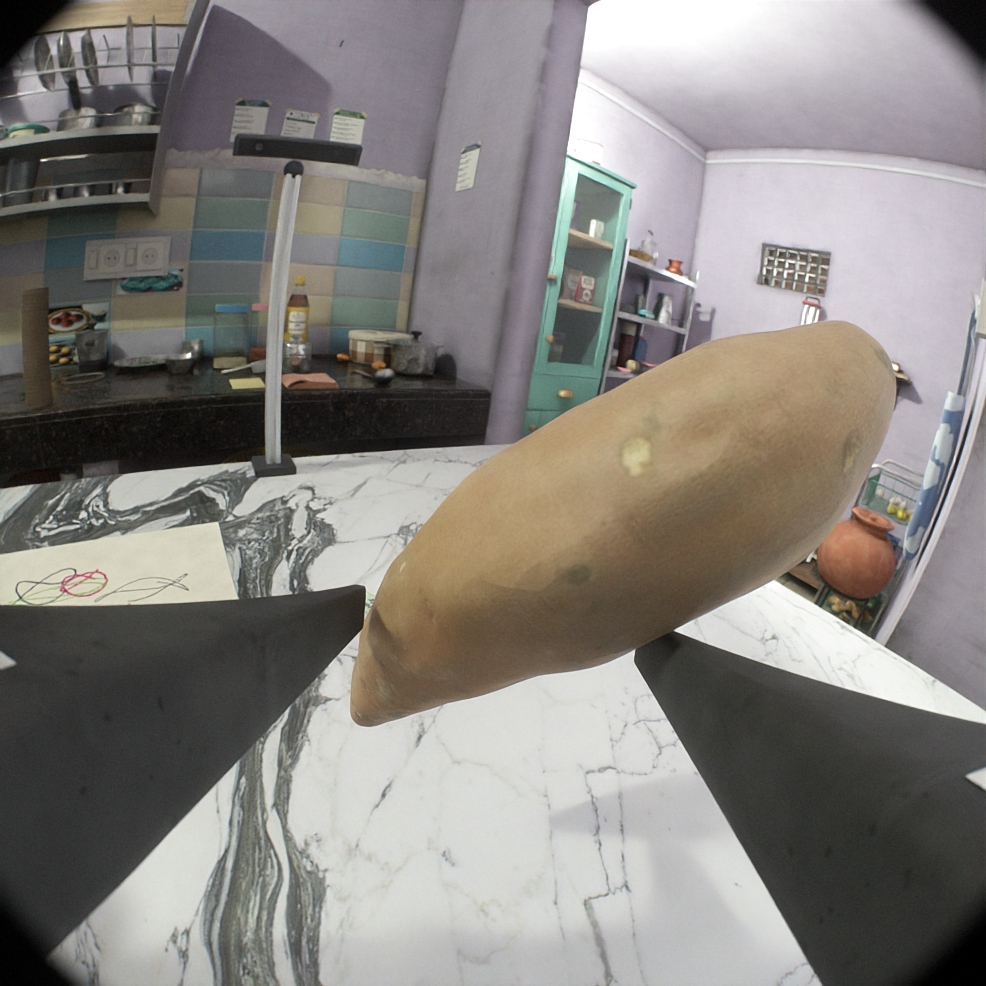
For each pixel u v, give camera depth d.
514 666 0.097
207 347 1.186
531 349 1.174
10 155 0.507
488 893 0.171
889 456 1.992
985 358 0.571
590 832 0.210
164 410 0.736
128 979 0.074
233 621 0.061
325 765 0.227
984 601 0.340
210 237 1.053
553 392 2.106
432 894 0.166
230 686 0.052
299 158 0.454
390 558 0.455
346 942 0.133
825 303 2.176
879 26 0.684
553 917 0.160
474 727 0.276
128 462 0.837
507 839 0.202
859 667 0.358
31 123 0.457
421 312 1.447
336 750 0.239
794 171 2.094
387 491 0.606
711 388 0.075
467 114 1.114
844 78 1.127
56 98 0.550
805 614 0.448
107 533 0.384
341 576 0.411
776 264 2.440
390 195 1.301
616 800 0.231
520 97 0.915
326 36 0.919
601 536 0.077
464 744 0.262
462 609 0.090
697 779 0.246
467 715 0.285
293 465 0.610
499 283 1.085
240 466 0.608
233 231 1.086
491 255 1.099
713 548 0.075
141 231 0.922
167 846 0.148
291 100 0.985
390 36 1.017
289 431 0.908
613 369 2.471
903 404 1.883
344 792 0.213
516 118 0.942
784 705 0.050
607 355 2.265
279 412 0.583
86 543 0.357
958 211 1.320
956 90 0.731
